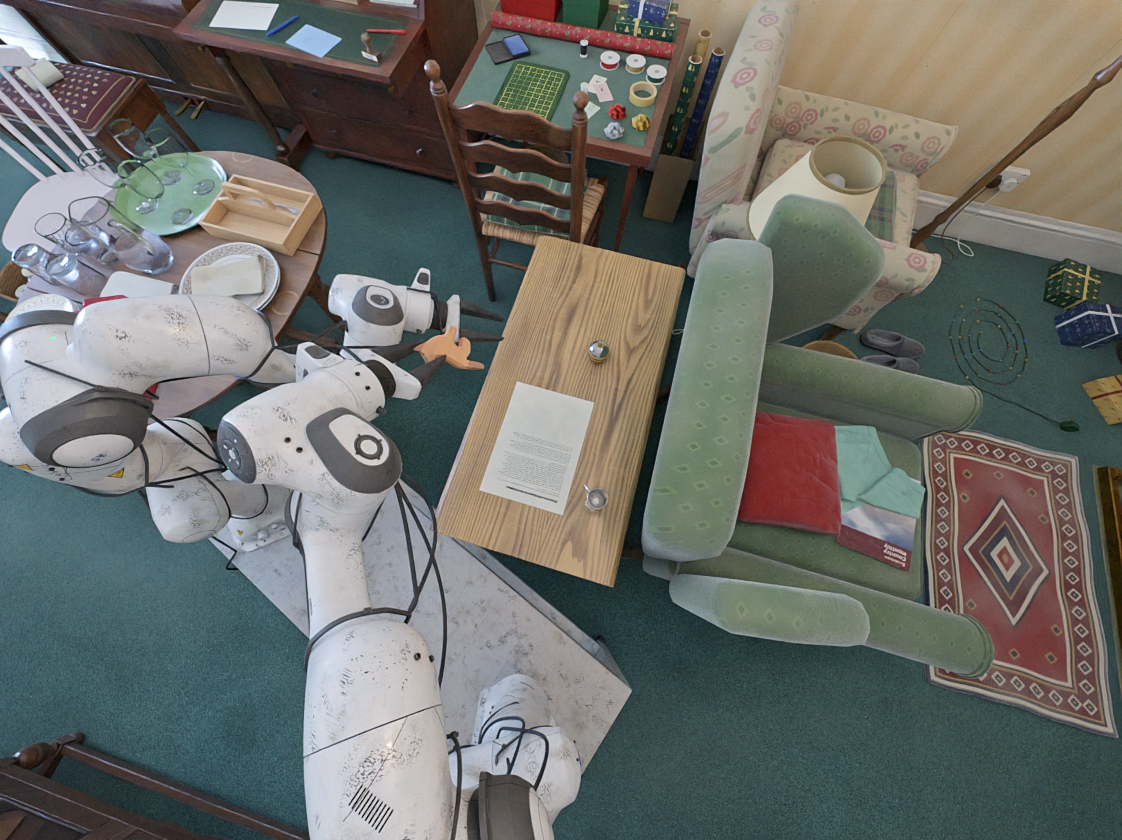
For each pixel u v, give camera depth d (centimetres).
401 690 34.0
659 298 117.3
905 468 131.1
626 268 120.6
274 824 131.4
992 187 184.9
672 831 135.7
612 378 109.3
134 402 52.0
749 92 124.0
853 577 120.8
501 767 62.1
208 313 54.4
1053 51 145.5
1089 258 204.6
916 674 150.5
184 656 151.3
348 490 44.1
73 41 218.8
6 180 224.2
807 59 166.8
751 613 62.4
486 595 104.4
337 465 43.6
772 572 106.2
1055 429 180.9
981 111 166.2
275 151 231.8
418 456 175.8
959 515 168.3
